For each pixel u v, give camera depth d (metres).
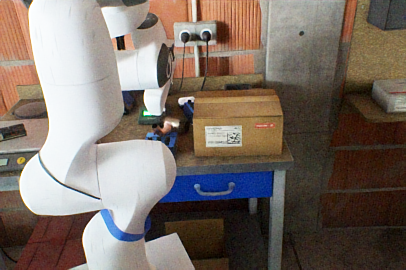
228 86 1.553
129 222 0.657
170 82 1.168
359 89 1.718
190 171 1.167
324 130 1.811
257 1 1.556
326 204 2.039
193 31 1.547
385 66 1.673
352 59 1.654
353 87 1.713
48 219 1.658
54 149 0.585
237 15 1.578
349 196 2.018
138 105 1.570
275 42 1.612
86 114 0.547
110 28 0.745
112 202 0.635
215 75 1.695
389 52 1.646
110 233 0.674
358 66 1.669
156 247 0.976
